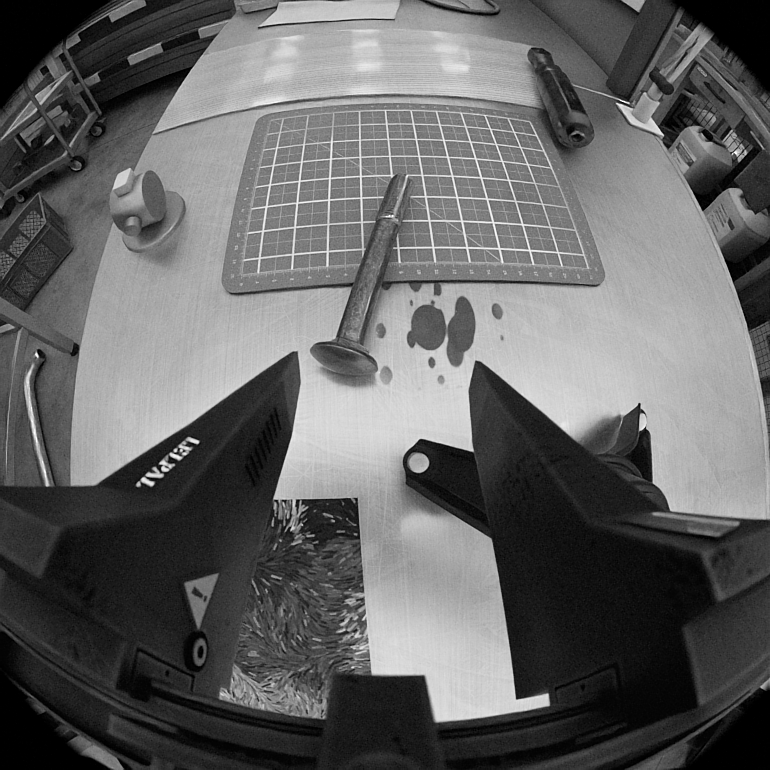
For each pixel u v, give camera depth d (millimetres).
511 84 326
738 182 784
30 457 1022
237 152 286
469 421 237
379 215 245
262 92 308
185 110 304
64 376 1108
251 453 69
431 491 198
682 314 265
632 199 293
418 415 237
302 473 226
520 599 65
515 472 70
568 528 51
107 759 460
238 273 252
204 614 51
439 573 215
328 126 291
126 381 234
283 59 329
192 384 236
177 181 278
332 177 275
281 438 85
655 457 235
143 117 1473
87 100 1297
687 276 276
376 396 239
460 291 257
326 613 206
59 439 1051
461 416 238
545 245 267
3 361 1106
